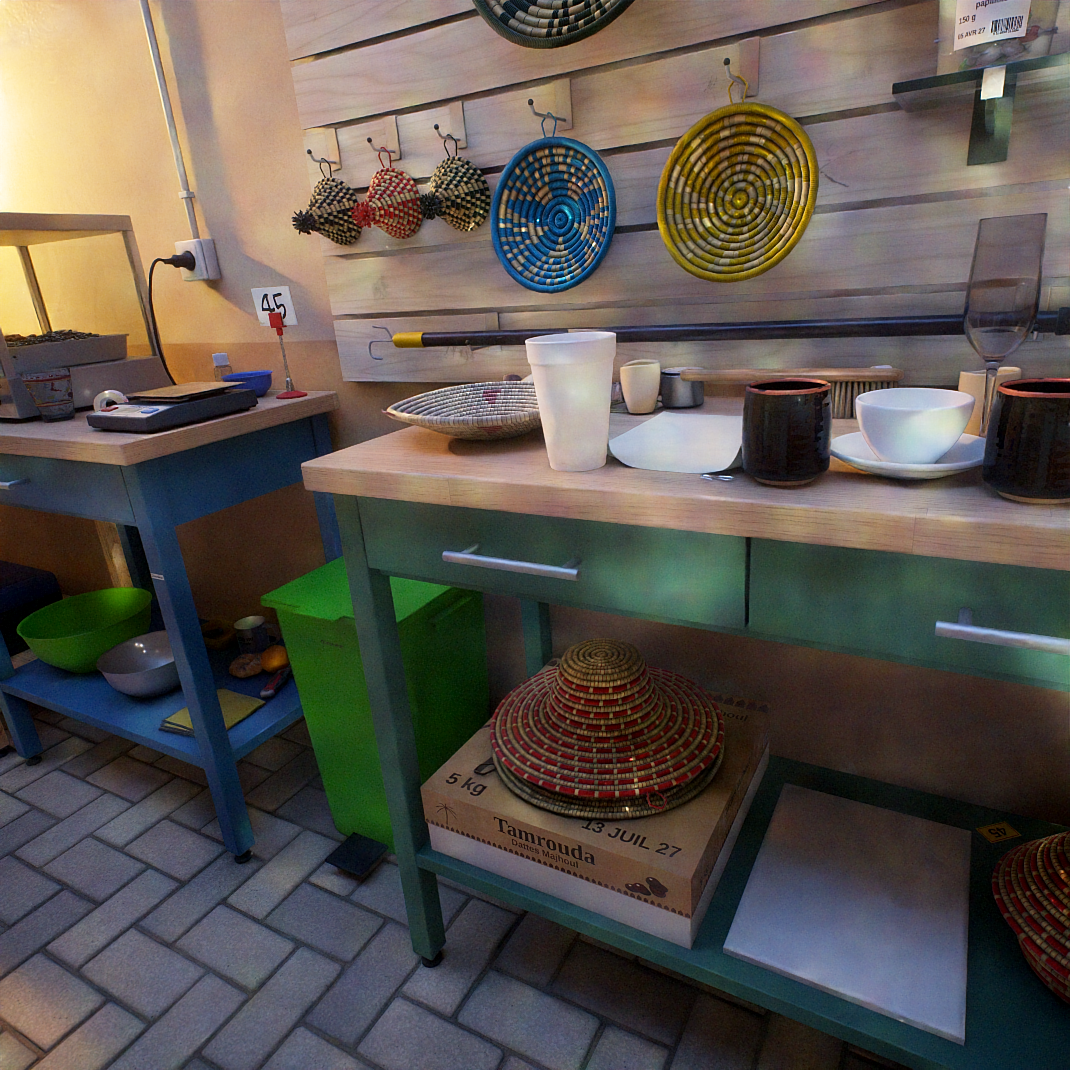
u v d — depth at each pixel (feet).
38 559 7.902
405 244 4.298
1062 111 2.734
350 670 4.284
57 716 6.706
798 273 3.338
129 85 5.026
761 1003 2.895
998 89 2.384
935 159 2.961
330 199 4.236
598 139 3.571
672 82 3.331
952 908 3.127
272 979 3.997
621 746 3.423
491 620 5.037
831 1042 3.465
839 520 2.045
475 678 4.768
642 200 3.564
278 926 4.327
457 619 4.492
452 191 3.798
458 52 3.766
